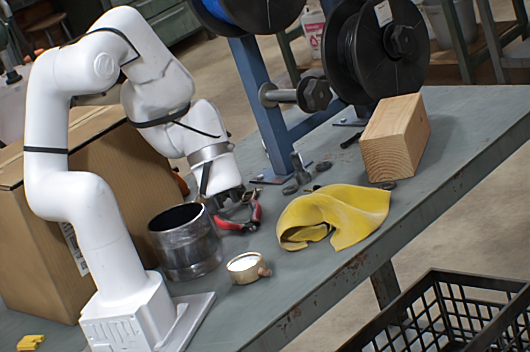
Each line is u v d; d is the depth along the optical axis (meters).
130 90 1.694
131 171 1.876
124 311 1.582
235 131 5.434
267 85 2.061
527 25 4.454
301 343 3.237
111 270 1.595
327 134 2.285
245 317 1.630
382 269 2.725
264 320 1.601
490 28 4.397
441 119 2.142
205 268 1.820
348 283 1.705
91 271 1.612
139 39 1.620
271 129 2.084
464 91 2.252
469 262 3.356
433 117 2.168
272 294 1.672
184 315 1.677
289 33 5.346
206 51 7.351
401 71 2.170
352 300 3.384
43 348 1.757
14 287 1.892
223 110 5.860
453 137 2.031
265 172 2.179
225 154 1.733
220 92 6.229
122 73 7.602
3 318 1.932
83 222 1.564
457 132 2.048
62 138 1.673
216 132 1.734
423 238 3.622
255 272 1.729
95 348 1.615
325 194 1.828
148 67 1.644
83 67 1.554
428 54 2.228
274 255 1.805
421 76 2.215
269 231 1.906
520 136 2.017
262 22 1.906
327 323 3.300
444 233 3.604
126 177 1.869
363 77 2.093
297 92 1.958
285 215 1.799
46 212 1.613
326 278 1.665
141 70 1.645
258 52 2.050
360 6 2.206
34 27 6.776
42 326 1.842
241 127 5.464
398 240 1.784
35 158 1.640
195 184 2.266
